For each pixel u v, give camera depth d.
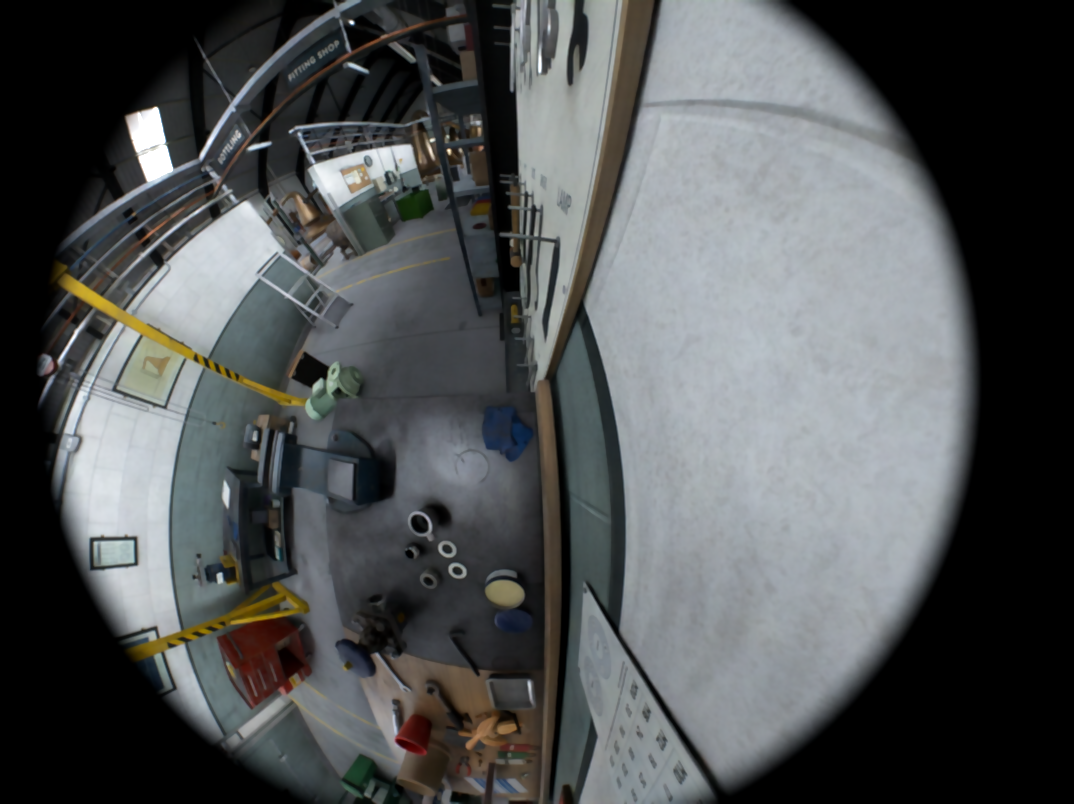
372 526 0.309
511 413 0.391
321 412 1.197
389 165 2.440
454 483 0.359
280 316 1.359
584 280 0.174
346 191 1.693
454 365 1.502
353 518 0.312
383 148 1.962
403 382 1.465
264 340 1.157
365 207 1.931
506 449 0.359
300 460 0.251
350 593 0.210
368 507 0.329
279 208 1.229
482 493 0.349
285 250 1.164
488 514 0.331
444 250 2.313
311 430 1.303
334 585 0.211
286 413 1.388
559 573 0.220
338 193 1.553
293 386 1.540
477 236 0.970
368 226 2.287
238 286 0.666
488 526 0.320
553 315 0.284
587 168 0.083
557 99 0.063
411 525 0.274
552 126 0.101
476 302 1.524
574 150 0.087
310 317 1.775
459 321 1.690
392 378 1.487
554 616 0.178
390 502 0.338
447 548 0.298
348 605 0.189
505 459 0.377
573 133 0.075
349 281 2.325
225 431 0.601
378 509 0.328
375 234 2.488
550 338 0.324
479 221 1.067
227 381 0.677
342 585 0.217
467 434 0.402
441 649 0.163
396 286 2.039
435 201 3.878
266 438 0.221
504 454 0.381
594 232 0.122
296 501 0.981
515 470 0.367
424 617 0.209
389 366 1.539
